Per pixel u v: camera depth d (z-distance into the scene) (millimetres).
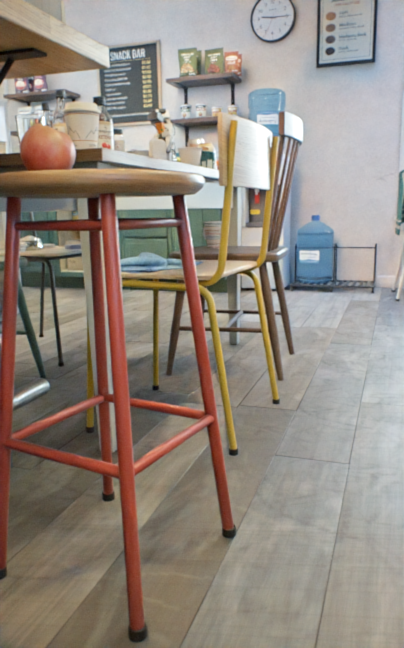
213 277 1342
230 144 1259
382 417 1619
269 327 1957
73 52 981
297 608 856
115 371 761
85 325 3004
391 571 938
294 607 858
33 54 967
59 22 929
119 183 715
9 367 872
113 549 1014
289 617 837
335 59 3951
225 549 1007
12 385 883
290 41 4037
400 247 4094
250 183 1390
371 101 3952
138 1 4321
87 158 1218
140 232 4092
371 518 1098
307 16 3968
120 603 874
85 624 831
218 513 1127
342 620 829
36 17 871
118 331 756
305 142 4150
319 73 4021
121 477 776
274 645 784
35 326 3003
